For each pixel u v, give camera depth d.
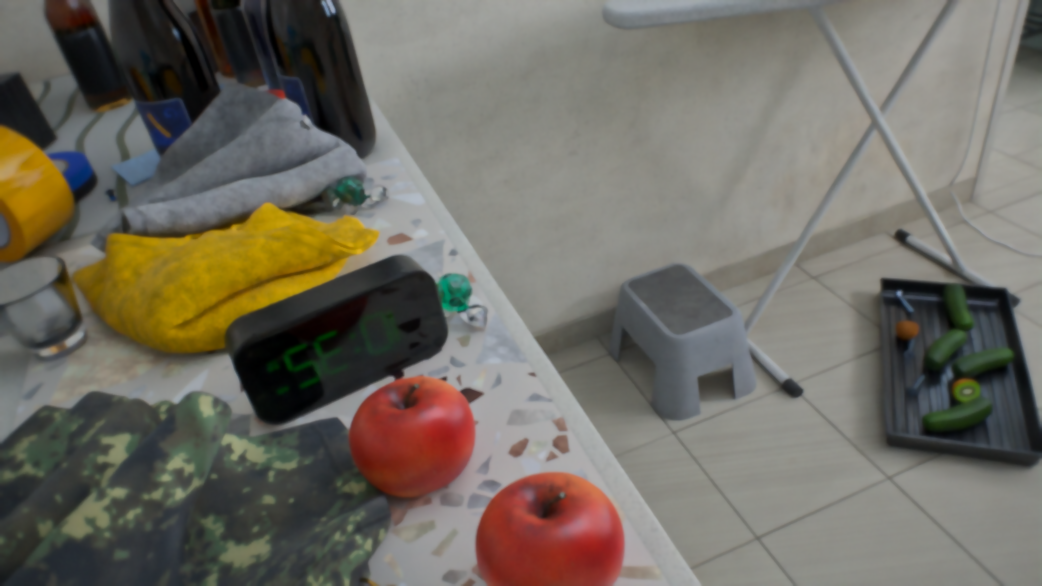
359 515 0.376
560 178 1.668
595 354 1.896
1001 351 1.663
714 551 1.409
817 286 1.997
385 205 0.709
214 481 0.440
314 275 0.581
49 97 1.119
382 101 1.433
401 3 1.354
